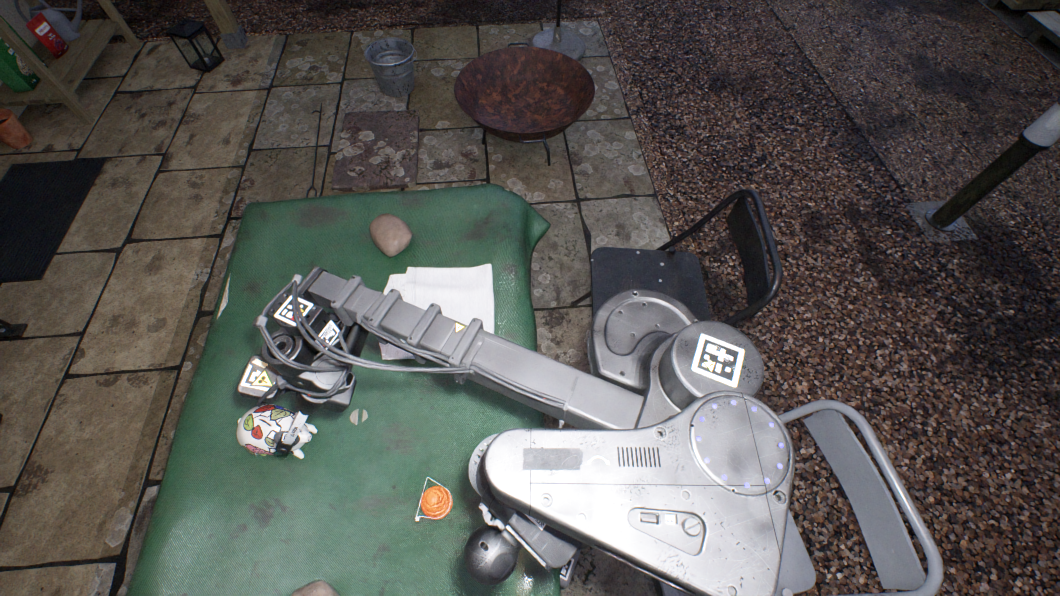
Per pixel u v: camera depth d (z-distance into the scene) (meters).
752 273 1.282
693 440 0.305
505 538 0.395
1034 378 1.837
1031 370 1.856
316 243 1.241
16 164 2.410
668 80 2.853
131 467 1.626
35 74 2.489
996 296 2.038
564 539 0.383
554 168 2.436
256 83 2.801
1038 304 2.018
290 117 2.635
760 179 2.405
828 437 1.042
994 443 1.697
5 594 1.421
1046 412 1.761
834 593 1.445
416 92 2.767
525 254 1.305
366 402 1.013
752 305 1.187
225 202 2.288
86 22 2.858
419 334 0.483
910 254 2.161
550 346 1.892
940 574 0.809
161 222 2.218
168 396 1.764
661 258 1.568
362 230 1.267
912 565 0.859
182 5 3.276
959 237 2.216
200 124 2.599
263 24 3.147
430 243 1.245
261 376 0.587
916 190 2.386
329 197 1.314
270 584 0.832
